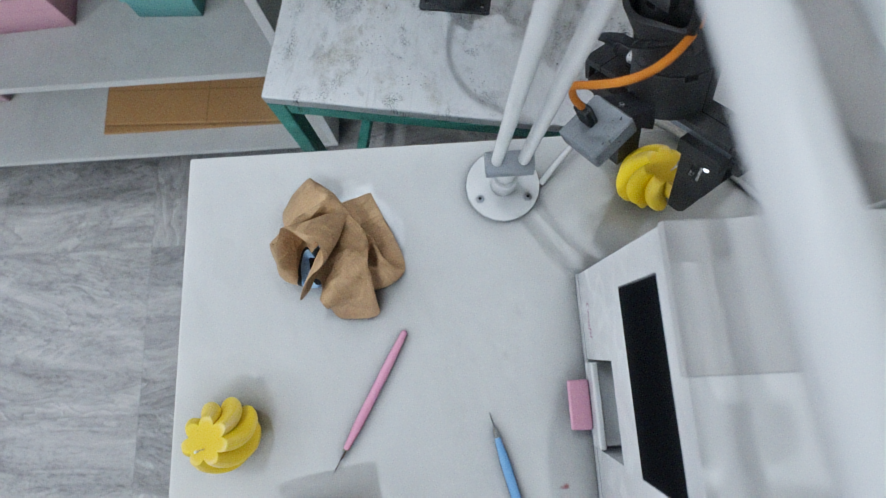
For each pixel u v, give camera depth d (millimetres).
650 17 280
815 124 54
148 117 1209
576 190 453
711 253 245
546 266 439
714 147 320
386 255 446
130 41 927
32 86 916
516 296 435
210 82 1222
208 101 1211
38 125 1238
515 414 414
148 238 1264
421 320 434
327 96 583
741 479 224
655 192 397
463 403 417
